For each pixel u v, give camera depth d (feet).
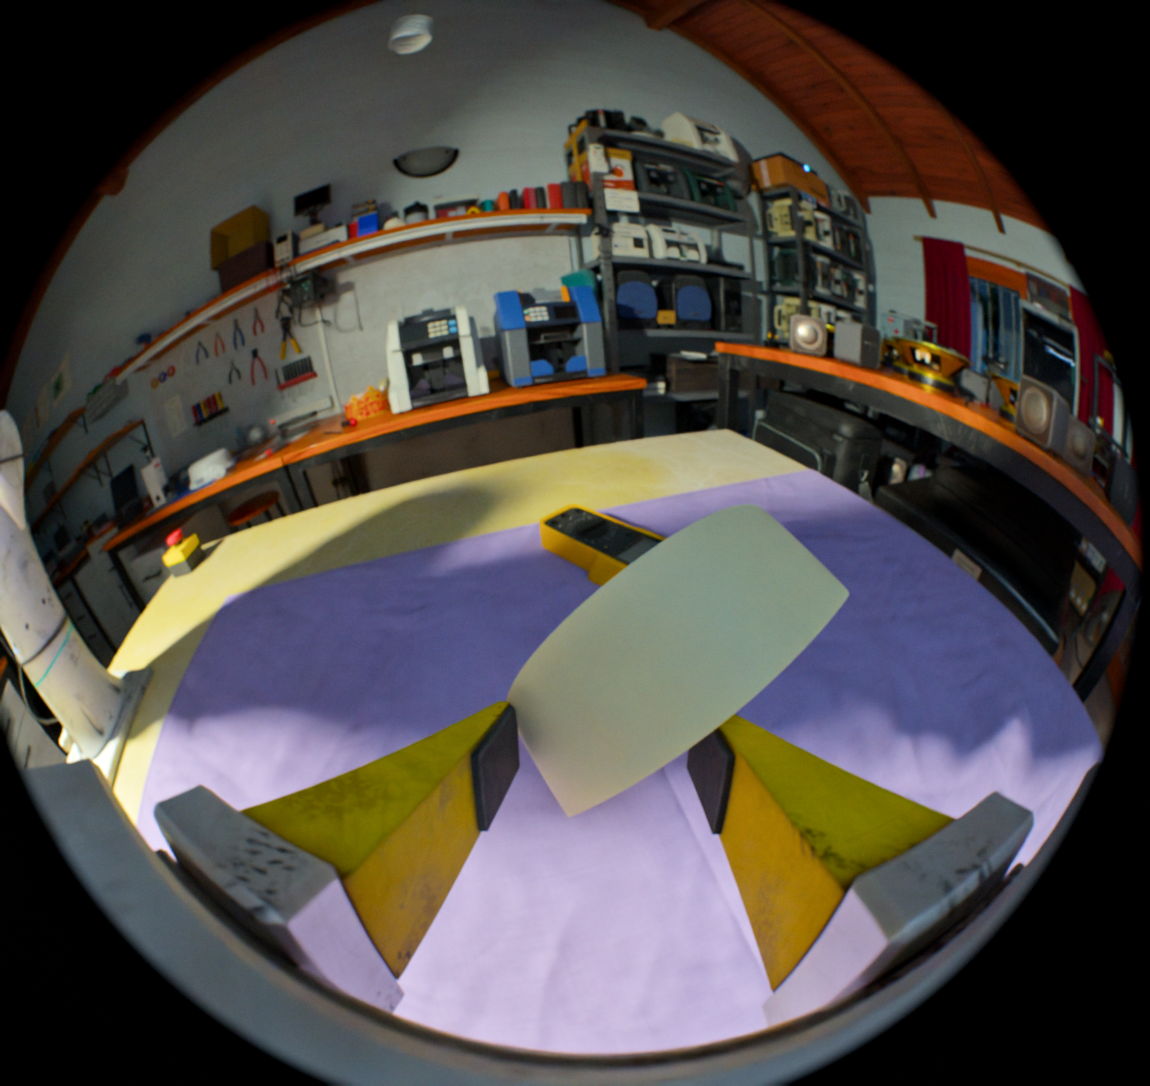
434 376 3.682
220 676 0.880
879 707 0.618
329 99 1.645
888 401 1.355
